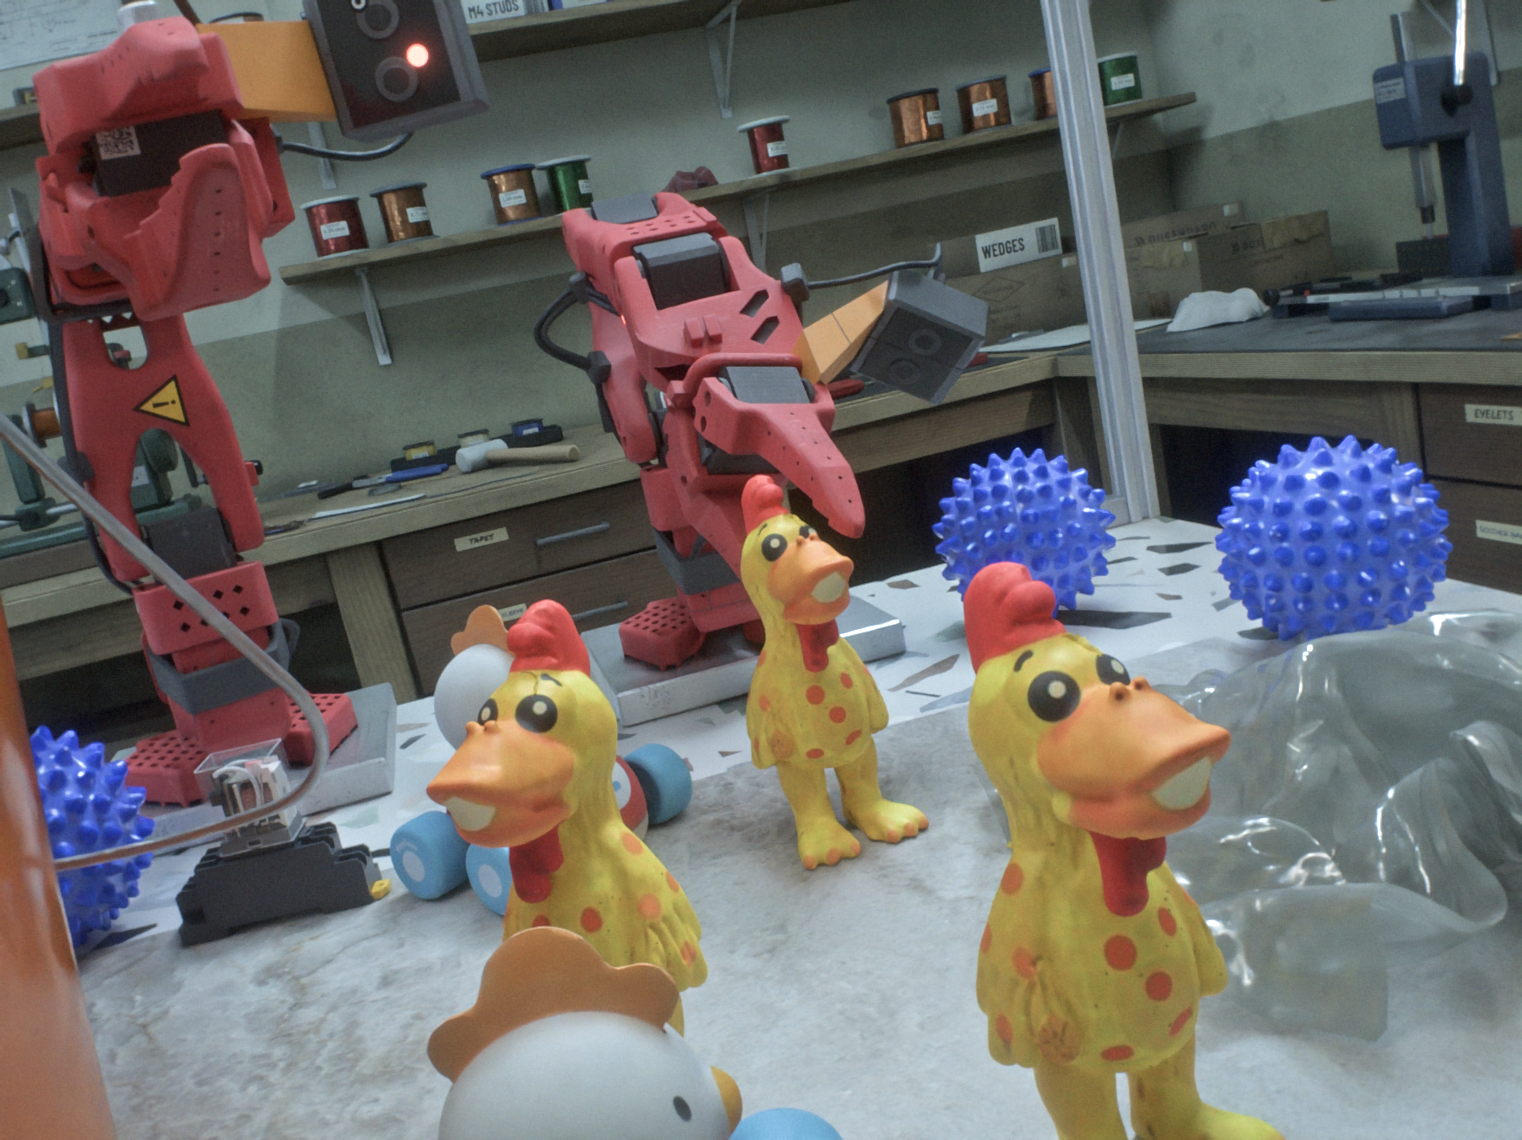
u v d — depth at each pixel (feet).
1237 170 8.614
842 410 6.513
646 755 1.673
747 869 1.516
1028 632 0.852
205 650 1.913
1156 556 2.481
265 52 1.224
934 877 1.405
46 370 7.627
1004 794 0.893
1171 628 2.055
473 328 8.216
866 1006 1.193
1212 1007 1.088
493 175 7.717
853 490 1.457
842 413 6.516
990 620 0.881
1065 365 6.688
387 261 7.555
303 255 7.898
